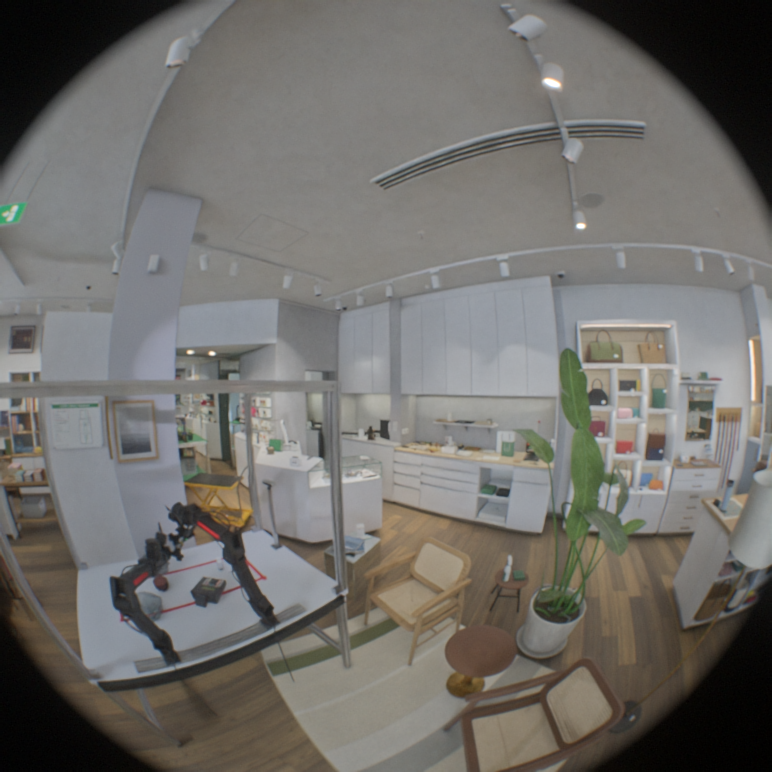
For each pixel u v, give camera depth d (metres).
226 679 0.825
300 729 0.571
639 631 0.697
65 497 0.912
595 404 2.520
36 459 1.784
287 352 4.066
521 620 1.397
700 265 0.943
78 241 1.108
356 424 5.299
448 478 3.452
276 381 0.876
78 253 1.264
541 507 2.611
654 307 2.061
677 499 1.572
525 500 2.745
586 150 0.757
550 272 2.581
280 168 1.232
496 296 3.108
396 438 4.140
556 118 0.619
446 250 2.430
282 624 0.834
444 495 3.434
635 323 2.037
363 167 1.299
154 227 1.130
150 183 0.976
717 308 1.288
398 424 4.113
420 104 0.771
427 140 1.037
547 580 1.798
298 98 0.703
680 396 1.873
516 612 1.505
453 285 3.404
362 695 0.892
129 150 0.608
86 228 1.027
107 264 1.713
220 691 0.705
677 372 1.699
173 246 1.270
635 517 1.949
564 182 1.116
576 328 2.671
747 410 0.946
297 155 1.137
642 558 1.498
